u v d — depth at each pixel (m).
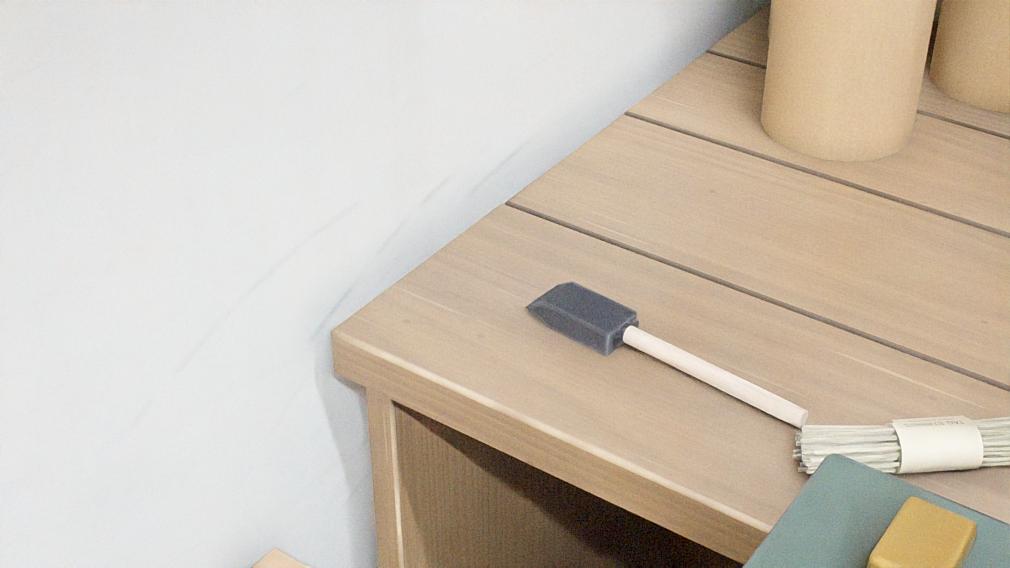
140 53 0.580
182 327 0.660
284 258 0.709
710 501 0.627
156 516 0.690
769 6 1.083
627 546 1.135
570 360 0.710
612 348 0.715
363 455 0.836
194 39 0.604
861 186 0.858
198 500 0.714
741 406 0.681
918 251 0.797
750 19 1.062
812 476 0.481
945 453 0.625
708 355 0.714
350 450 0.822
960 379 0.699
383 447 0.772
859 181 0.862
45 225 0.567
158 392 0.660
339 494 0.828
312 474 0.796
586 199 0.842
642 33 0.964
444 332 0.729
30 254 0.566
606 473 0.656
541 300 0.730
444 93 0.782
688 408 0.679
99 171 0.583
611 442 0.658
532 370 0.703
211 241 0.657
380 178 0.757
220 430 0.711
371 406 0.760
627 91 0.974
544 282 0.768
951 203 0.841
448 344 0.720
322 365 0.769
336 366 0.741
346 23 0.688
